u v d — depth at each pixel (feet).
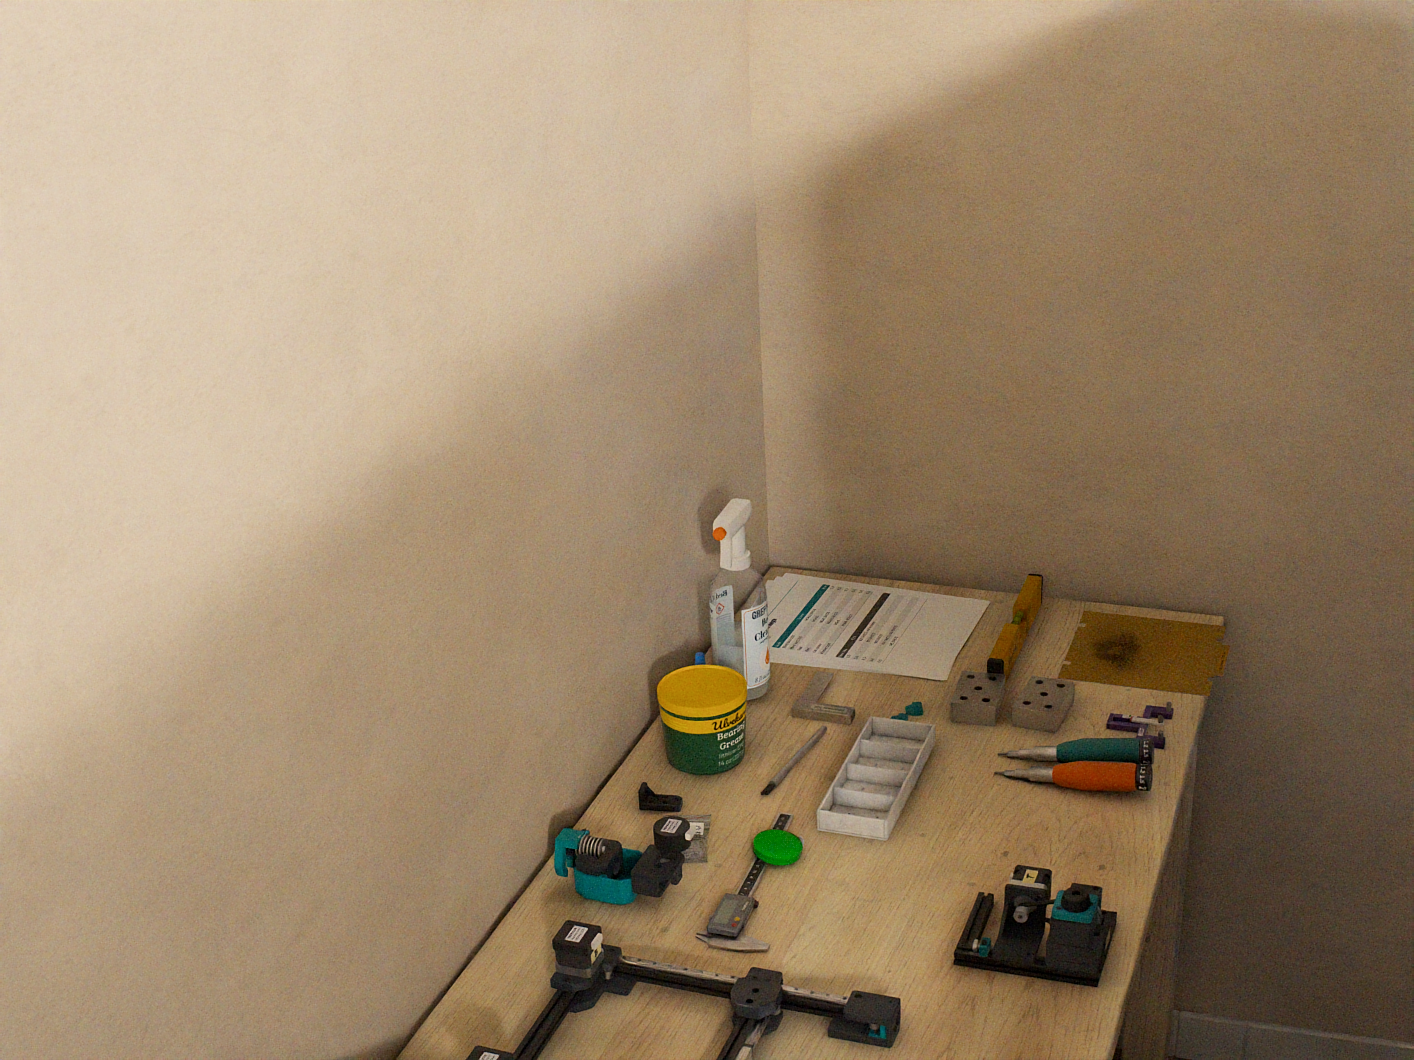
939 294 7.604
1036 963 5.515
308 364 4.656
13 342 3.600
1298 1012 8.363
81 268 3.776
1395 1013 8.186
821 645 7.530
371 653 5.101
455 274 5.343
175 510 4.183
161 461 4.114
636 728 7.042
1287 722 7.812
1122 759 6.510
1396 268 6.906
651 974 5.536
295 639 4.723
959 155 7.341
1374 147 6.757
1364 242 6.912
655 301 6.803
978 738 6.824
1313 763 7.844
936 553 8.077
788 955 5.701
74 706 3.893
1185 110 6.957
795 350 7.927
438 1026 5.448
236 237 4.298
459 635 5.594
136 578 4.066
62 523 3.804
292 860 4.798
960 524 7.983
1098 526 7.765
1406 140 6.703
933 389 7.780
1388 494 7.267
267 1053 4.746
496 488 5.734
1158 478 7.588
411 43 4.959
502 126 5.519
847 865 6.130
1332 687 7.677
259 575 4.539
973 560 8.029
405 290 5.081
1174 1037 8.609
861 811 6.405
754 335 7.882
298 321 4.591
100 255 3.831
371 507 5.027
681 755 6.673
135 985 4.173
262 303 4.432
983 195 7.373
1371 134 6.742
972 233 7.452
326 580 4.842
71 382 3.786
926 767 6.661
